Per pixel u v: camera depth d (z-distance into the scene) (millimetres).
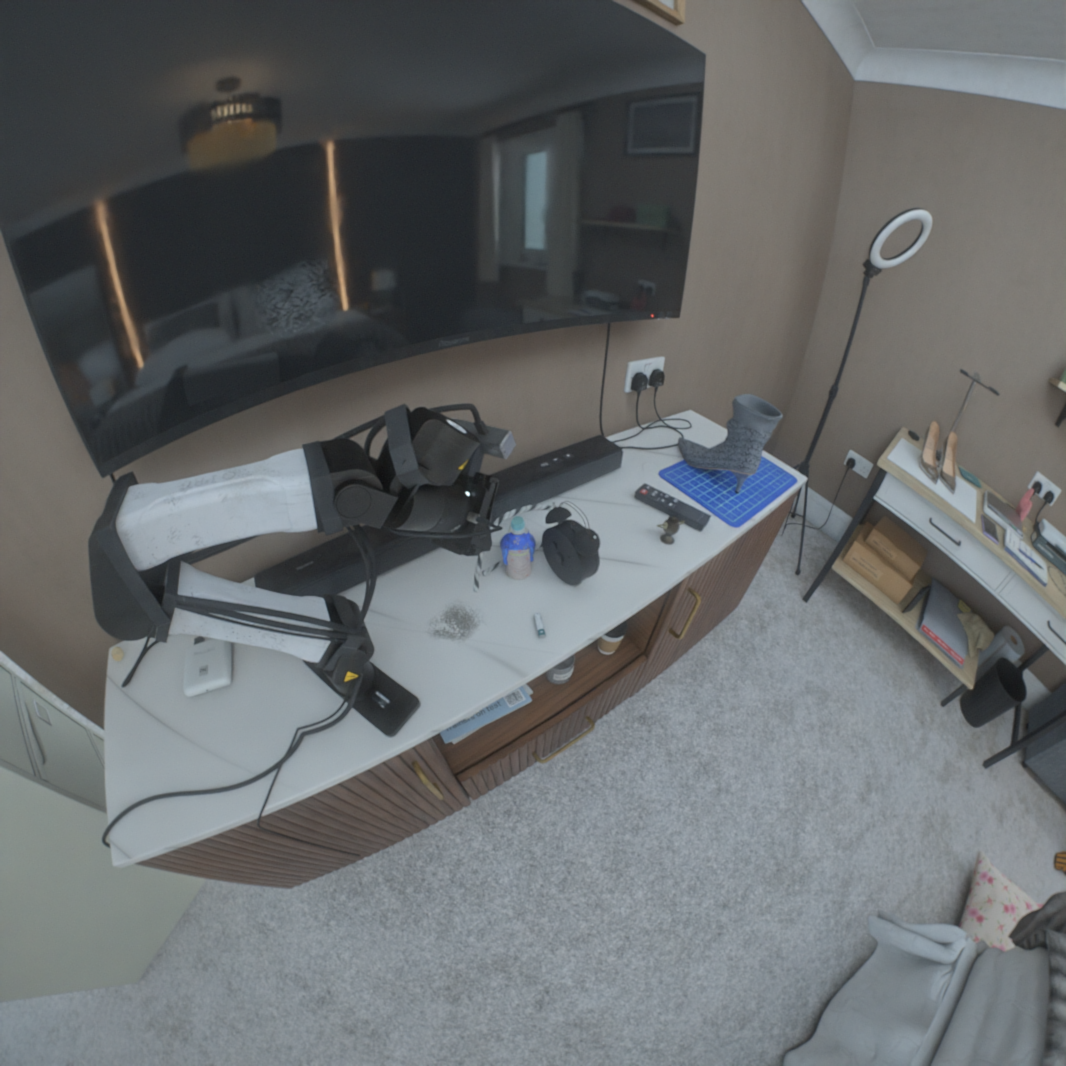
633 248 630
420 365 672
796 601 1547
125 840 265
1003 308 707
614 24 296
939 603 1188
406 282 465
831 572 1674
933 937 330
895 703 1130
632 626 945
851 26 405
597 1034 476
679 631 969
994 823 632
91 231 174
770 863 801
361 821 570
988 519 818
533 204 483
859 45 474
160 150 173
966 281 794
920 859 659
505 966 633
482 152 391
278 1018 400
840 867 735
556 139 422
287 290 378
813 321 1497
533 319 618
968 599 1222
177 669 494
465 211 441
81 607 436
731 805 960
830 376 1559
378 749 458
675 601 791
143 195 192
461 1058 414
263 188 279
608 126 438
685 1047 417
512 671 558
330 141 284
